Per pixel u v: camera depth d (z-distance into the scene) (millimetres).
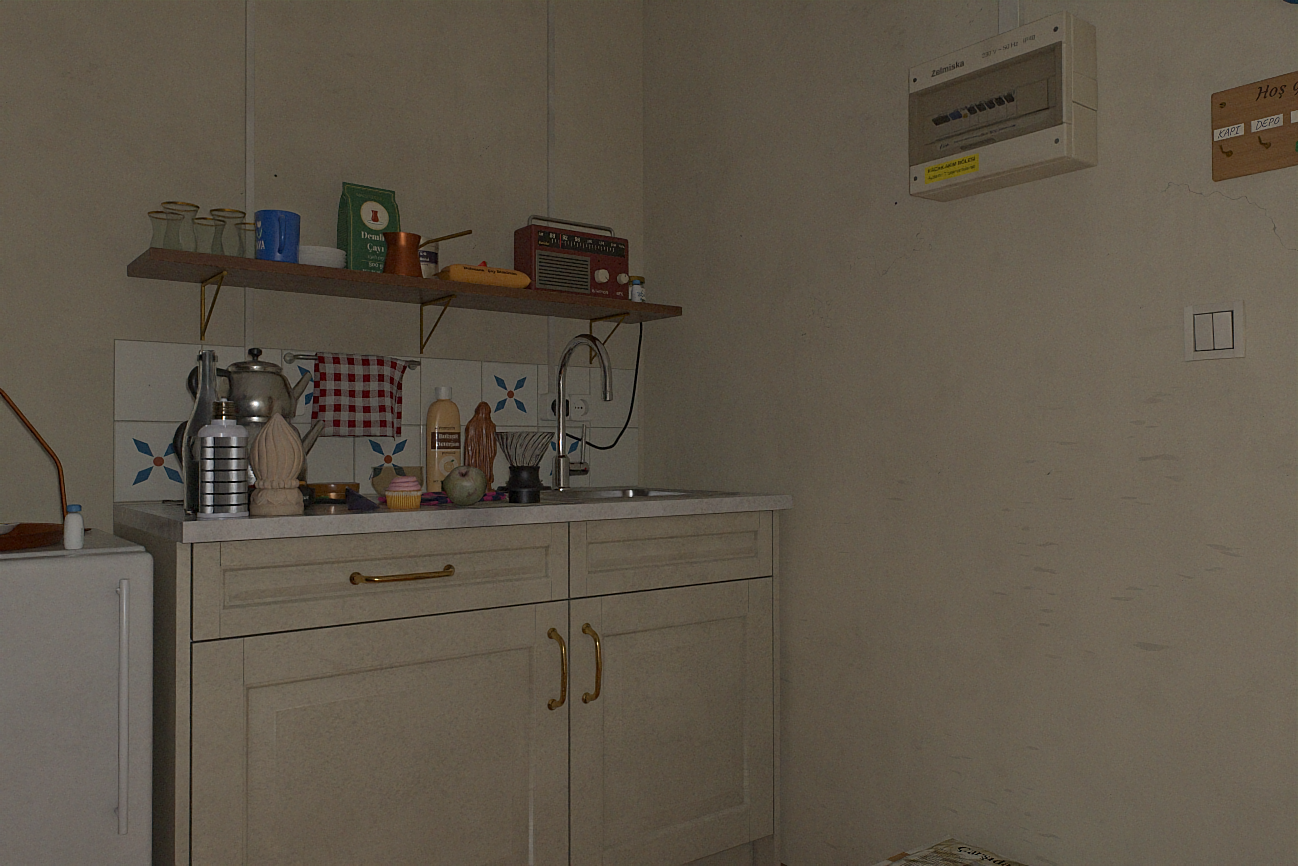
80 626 1350
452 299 2147
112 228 1843
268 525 1463
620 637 1916
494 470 2326
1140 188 1571
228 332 1968
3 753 1294
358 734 1585
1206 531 1488
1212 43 1486
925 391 1895
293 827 1520
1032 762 1712
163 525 1492
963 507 1826
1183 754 1512
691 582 2018
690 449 2452
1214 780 1476
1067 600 1663
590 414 2455
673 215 2513
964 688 1821
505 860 1748
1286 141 1393
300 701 1531
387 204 2096
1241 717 1447
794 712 2163
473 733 1711
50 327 1780
